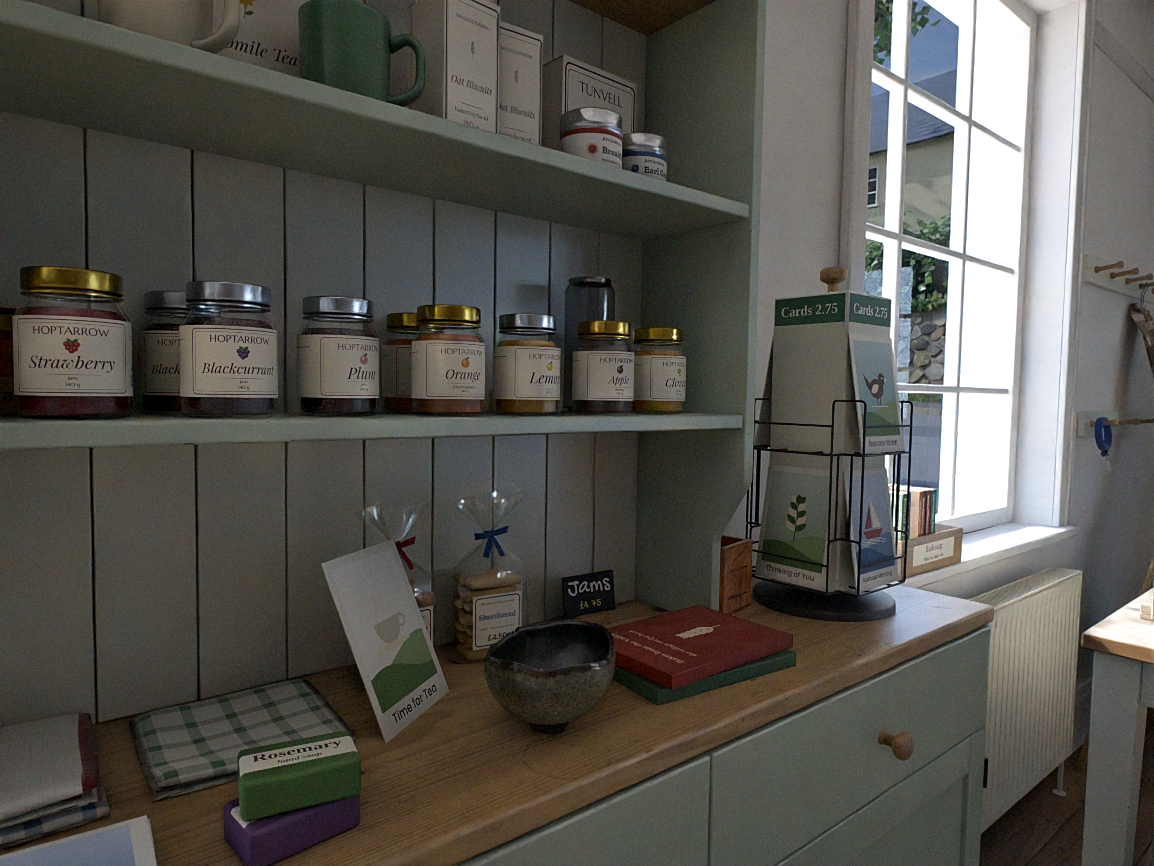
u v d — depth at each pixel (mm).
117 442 505
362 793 565
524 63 790
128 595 682
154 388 627
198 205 702
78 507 653
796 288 1347
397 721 668
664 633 858
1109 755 1377
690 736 674
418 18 731
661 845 654
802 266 1356
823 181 1384
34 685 640
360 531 823
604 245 1030
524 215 932
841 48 1399
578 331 844
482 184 795
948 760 1031
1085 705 2515
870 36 1425
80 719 618
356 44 627
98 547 665
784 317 1089
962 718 1053
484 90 734
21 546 629
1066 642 2062
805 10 1319
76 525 653
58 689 651
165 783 551
